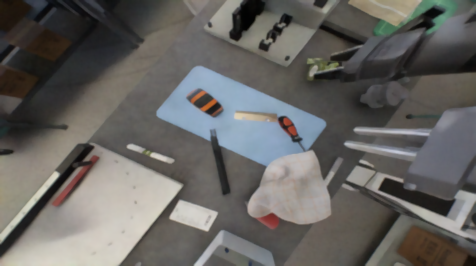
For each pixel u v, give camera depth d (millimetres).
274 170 293
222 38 309
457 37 129
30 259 275
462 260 745
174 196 289
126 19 1206
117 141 299
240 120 301
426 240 885
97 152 288
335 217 1115
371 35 317
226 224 290
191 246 287
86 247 277
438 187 92
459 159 89
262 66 311
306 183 288
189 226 290
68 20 1005
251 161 298
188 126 300
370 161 1144
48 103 1158
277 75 310
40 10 1008
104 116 1154
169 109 302
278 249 288
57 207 281
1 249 264
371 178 448
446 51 137
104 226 279
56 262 275
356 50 228
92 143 293
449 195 89
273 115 300
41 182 1119
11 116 1150
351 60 202
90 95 1164
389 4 315
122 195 283
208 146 300
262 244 288
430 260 829
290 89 308
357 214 1117
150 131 301
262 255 266
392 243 971
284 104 304
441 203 340
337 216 1116
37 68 982
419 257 870
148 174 286
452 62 140
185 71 310
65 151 1135
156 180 285
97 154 288
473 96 1181
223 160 298
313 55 313
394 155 132
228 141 298
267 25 302
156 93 306
